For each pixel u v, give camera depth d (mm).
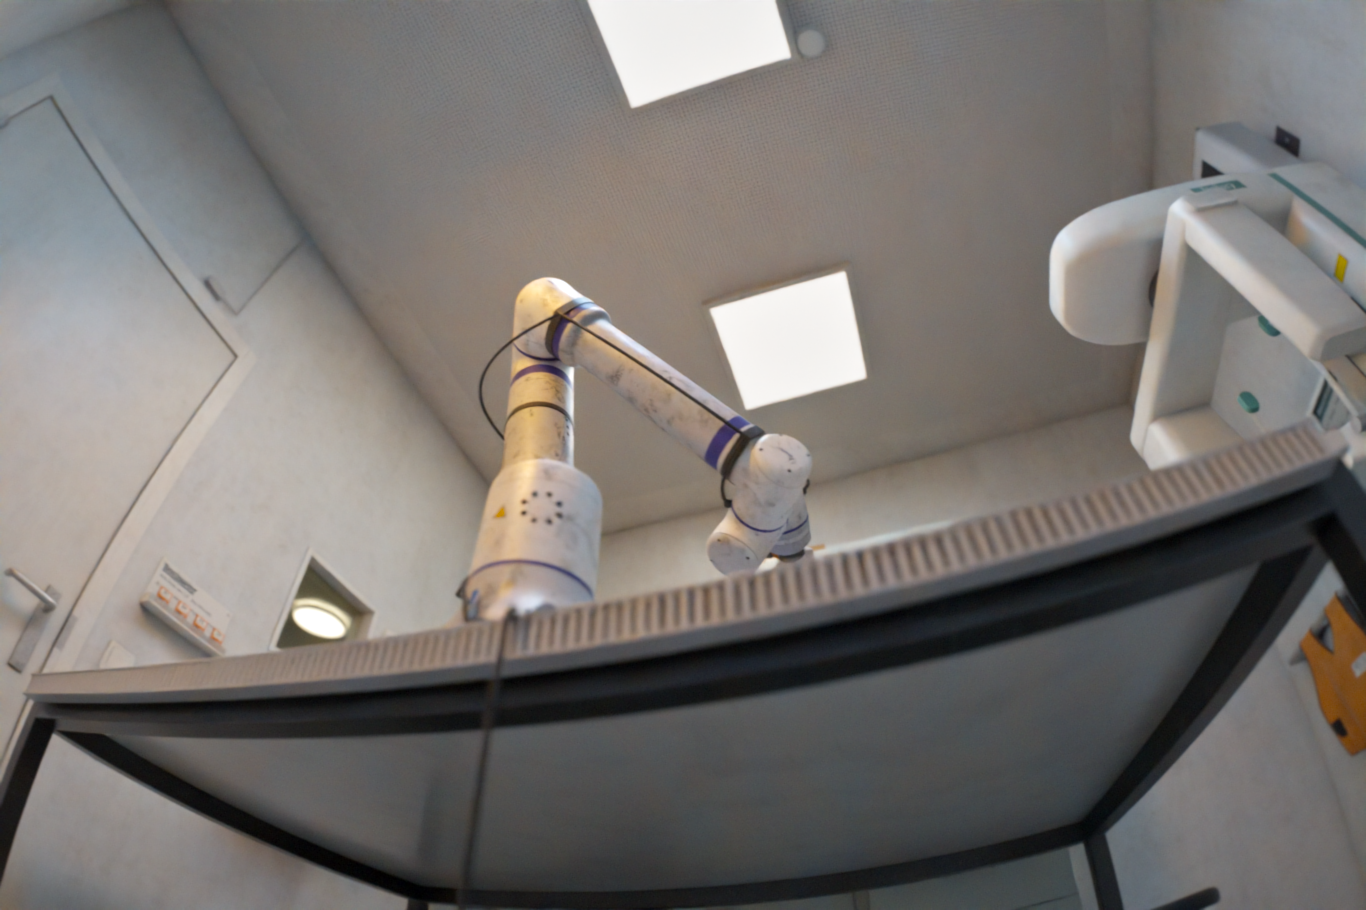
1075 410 2919
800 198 2267
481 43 1889
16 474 1100
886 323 2627
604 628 532
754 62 1908
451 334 2696
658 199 2286
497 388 2896
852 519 3057
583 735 709
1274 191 1030
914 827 1058
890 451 3130
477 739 733
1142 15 1652
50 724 818
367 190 2239
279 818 1182
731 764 773
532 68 1955
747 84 1988
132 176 1537
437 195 2265
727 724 682
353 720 602
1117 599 439
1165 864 1532
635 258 2454
